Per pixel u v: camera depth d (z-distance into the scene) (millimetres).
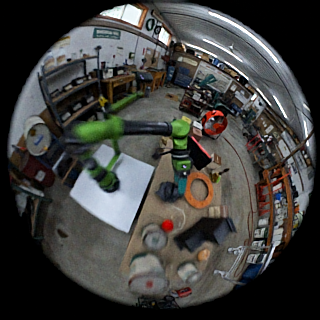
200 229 319
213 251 742
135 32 721
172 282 362
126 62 1400
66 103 796
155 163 1417
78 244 421
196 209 476
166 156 638
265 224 790
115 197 543
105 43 562
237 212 1210
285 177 756
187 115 2570
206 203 489
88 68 762
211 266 541
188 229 382
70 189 808
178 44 2682
